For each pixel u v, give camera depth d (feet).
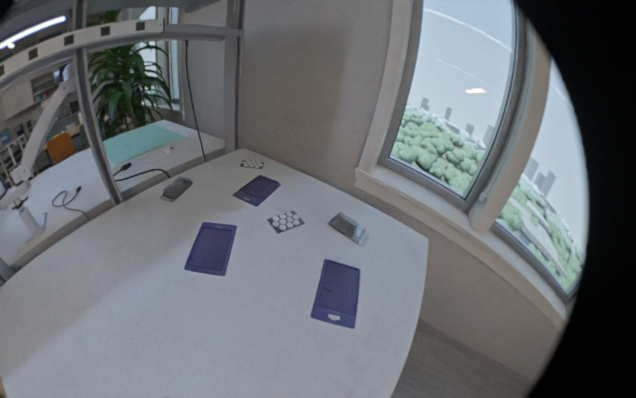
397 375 0.728
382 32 1.506
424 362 2.379
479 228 1.753
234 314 1.098
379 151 2.682
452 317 2.353
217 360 0.858
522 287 1.014
